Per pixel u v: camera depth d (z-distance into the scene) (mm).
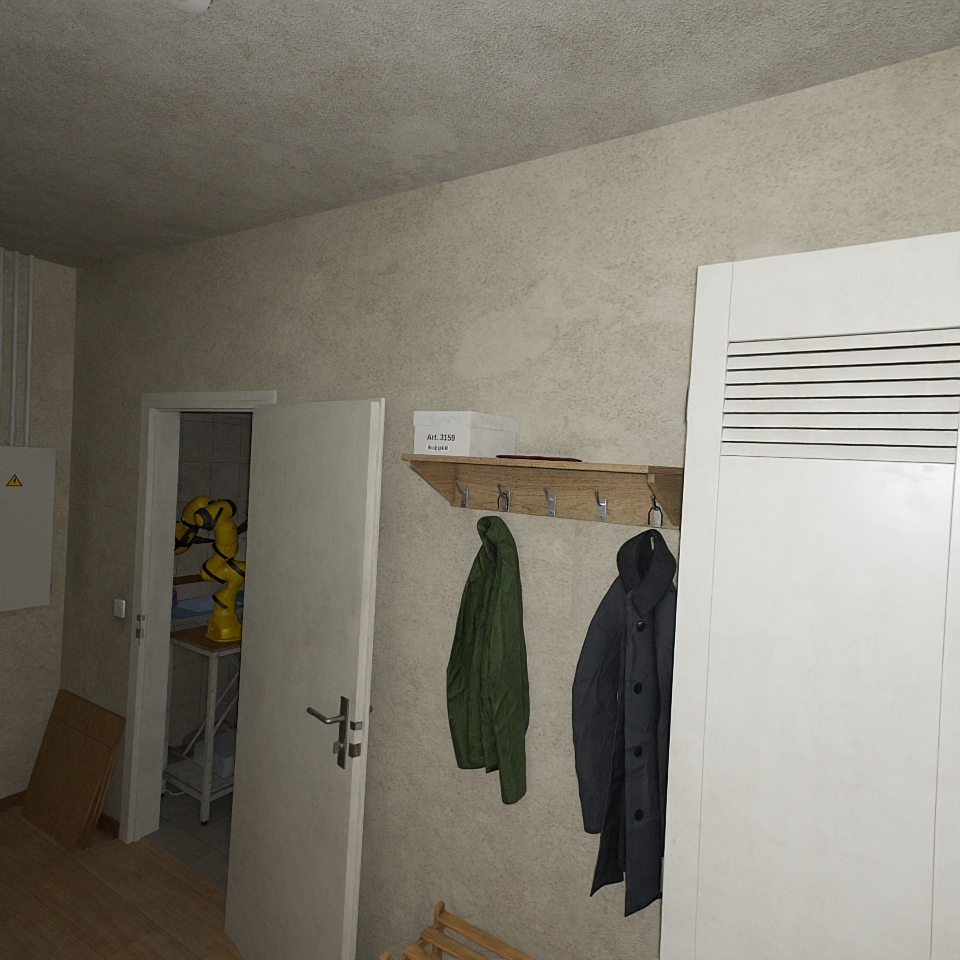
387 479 2216
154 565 3070
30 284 3239
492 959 1958
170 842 3089
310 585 2154
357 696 1947
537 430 1890
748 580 1119
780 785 1090
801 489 1075
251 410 2651
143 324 3080
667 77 1488
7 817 3254
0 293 3142
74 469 3435
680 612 1183
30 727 3390
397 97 1623
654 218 1703
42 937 2500
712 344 1157
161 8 1361
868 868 1022
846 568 1039
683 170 1663
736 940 1128
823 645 1056
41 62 1587
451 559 2060
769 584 1101
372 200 2267
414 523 2147
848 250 1043
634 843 1577
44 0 1368
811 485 1067
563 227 1850
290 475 2270
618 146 1761
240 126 1817
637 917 1711
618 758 1642
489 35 1374
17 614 3307
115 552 3199
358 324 2300
